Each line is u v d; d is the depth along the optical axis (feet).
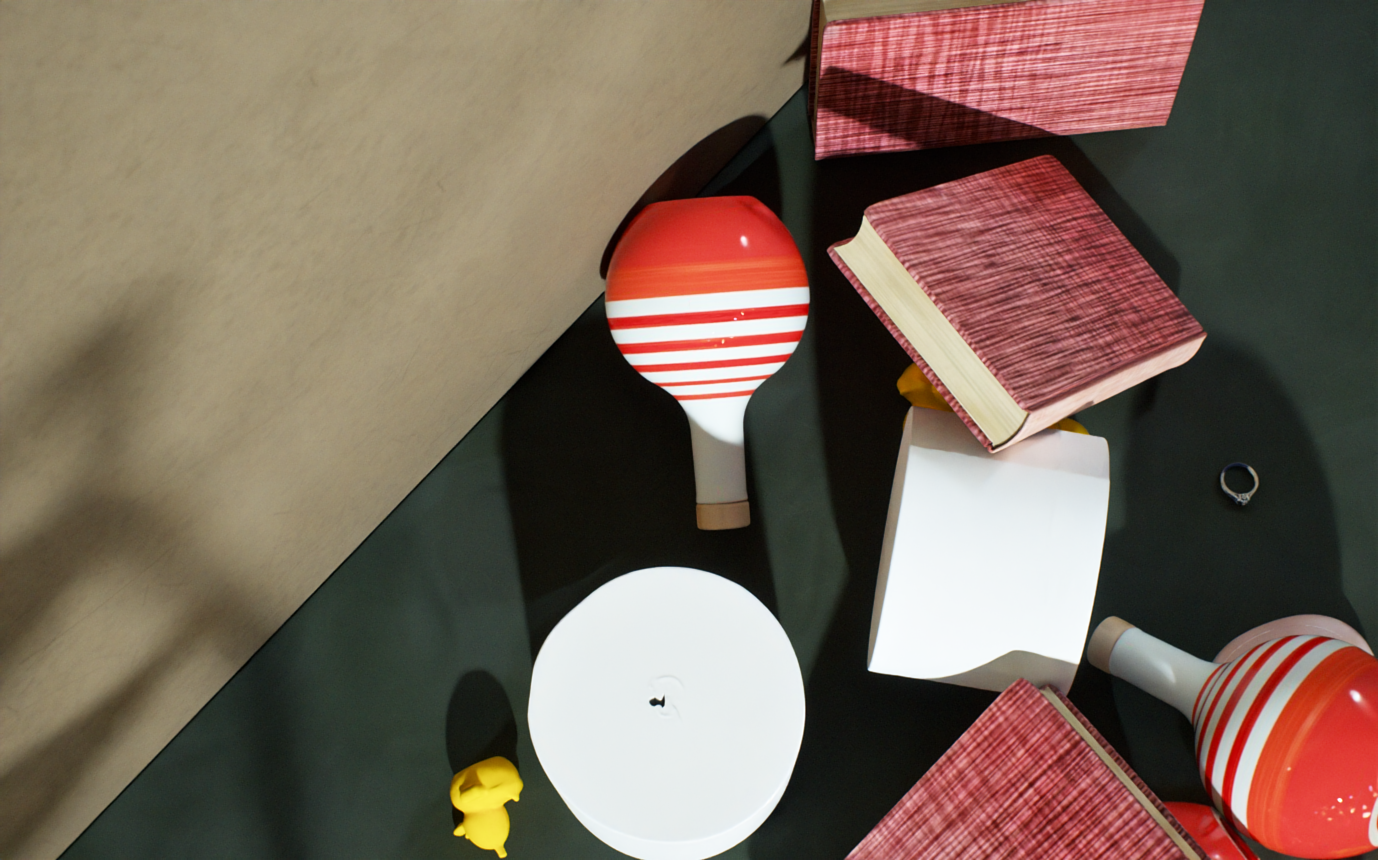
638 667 3.578
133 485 2.947
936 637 3.549
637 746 3.545
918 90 3.953
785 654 3.580
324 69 2.552
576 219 3.663
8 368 2.440
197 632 3.575
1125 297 3.873
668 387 3.863
